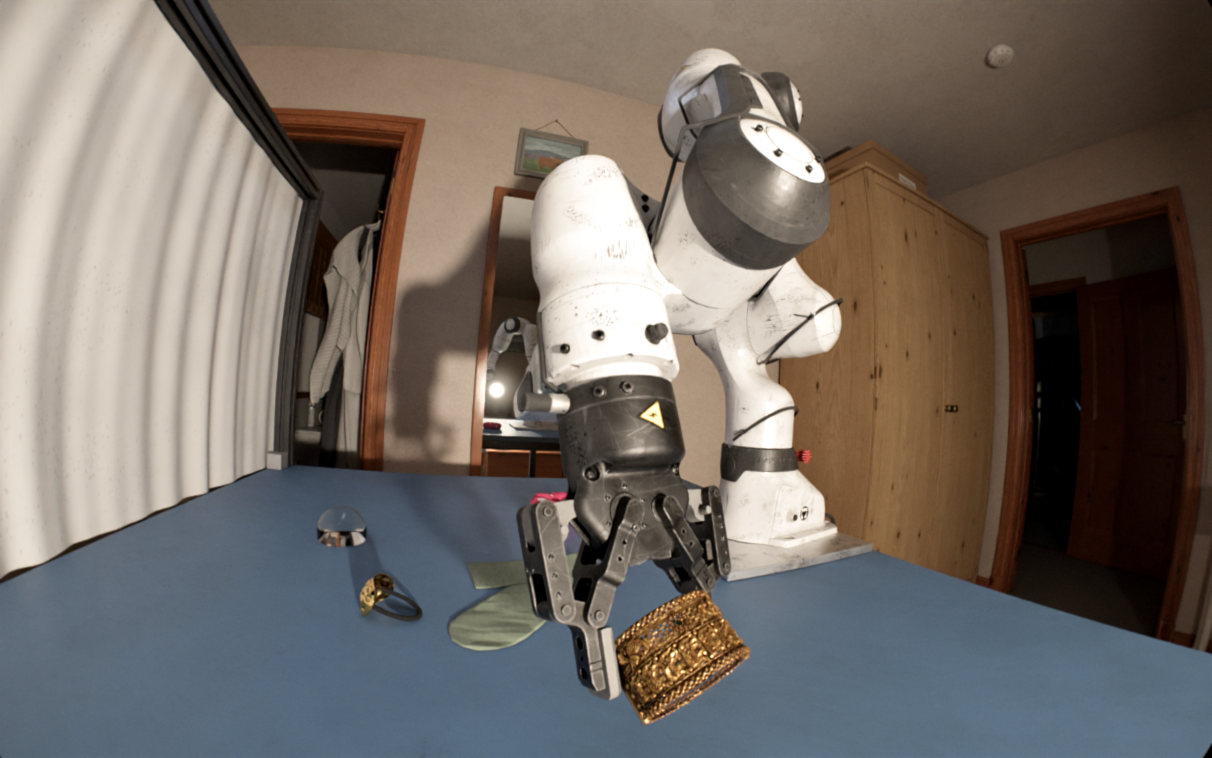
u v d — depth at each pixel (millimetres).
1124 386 1740
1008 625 297
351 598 357
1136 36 644
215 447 610
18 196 181
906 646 302
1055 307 3771
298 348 893
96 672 145
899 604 387
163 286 443
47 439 244
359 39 1351
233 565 359
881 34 1165
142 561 299
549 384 254
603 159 302
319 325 3142
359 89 1416
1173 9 463
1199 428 845
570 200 275
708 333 693
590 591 201
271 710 187
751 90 286
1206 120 687
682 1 1210
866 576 474
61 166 222
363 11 1207
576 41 1451
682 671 170
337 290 1784
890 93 1464
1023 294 1756
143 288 392
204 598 282
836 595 427
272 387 856
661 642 182
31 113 167
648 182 1815
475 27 1362
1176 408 1364
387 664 269
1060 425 3790
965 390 1699
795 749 202
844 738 205
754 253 243
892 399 1483
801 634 348
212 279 561
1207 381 828
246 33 1170
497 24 1353
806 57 1384
